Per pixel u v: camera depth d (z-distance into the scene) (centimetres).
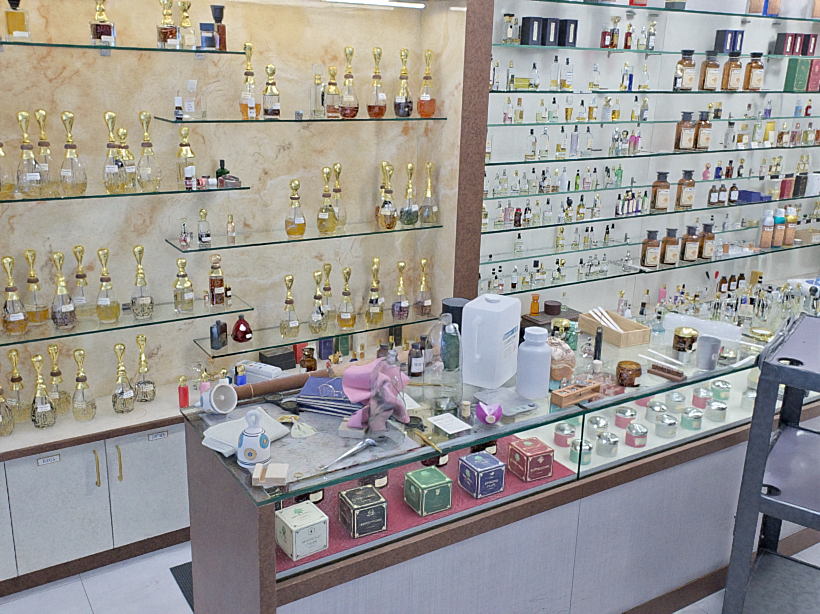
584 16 375.4
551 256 404.3
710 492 268.9
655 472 248.3
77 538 278.0
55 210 272.3
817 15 433.1
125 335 296.2
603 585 249.7
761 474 217.2
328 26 307.7
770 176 464.2
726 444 265.7
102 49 267.1
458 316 248.7
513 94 364.8
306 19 302.3
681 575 272.4
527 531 223.6
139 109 278.3
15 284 271.6
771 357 214.0
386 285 353.4
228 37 288.4
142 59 274.7
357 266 342.7
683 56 389.4
